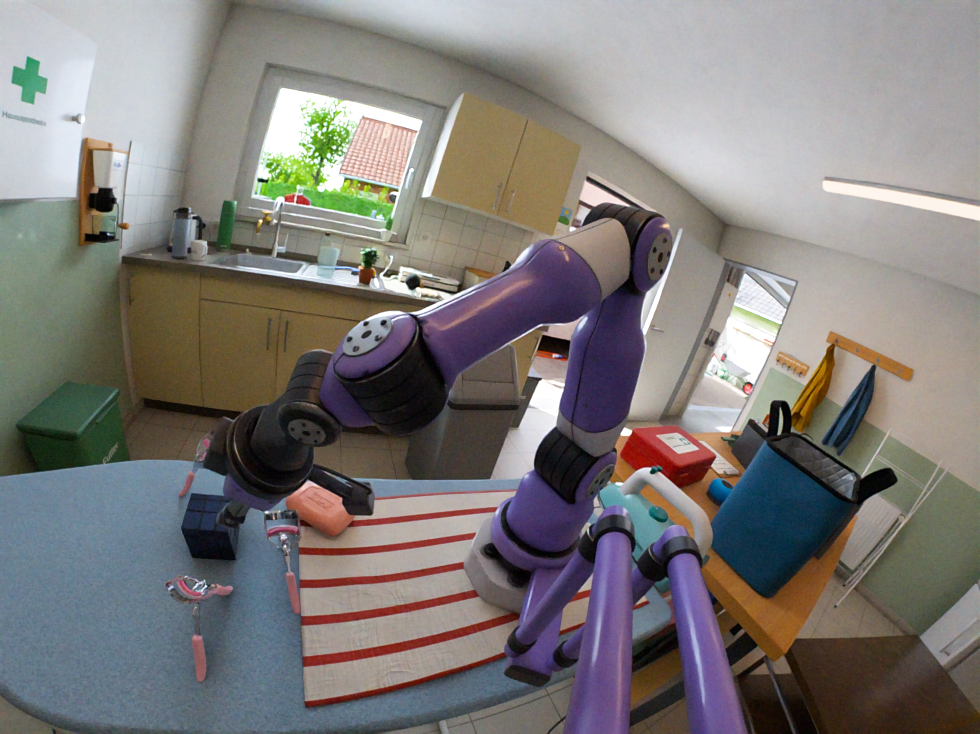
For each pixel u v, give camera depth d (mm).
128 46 558
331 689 216
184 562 261
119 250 974
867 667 561
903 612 1093
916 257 1237
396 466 1852
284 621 262
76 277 729
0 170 267
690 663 82
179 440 1327
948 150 511
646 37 981
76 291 743
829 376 2051
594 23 1010
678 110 1472
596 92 1647
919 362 1379
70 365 754
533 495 373
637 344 266
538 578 334
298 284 1444
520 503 377
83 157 592
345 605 310
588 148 2248
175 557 259
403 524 460
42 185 402
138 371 1259
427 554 423
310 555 353
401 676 253
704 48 890
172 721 124
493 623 346
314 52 1353
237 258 1590
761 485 521
